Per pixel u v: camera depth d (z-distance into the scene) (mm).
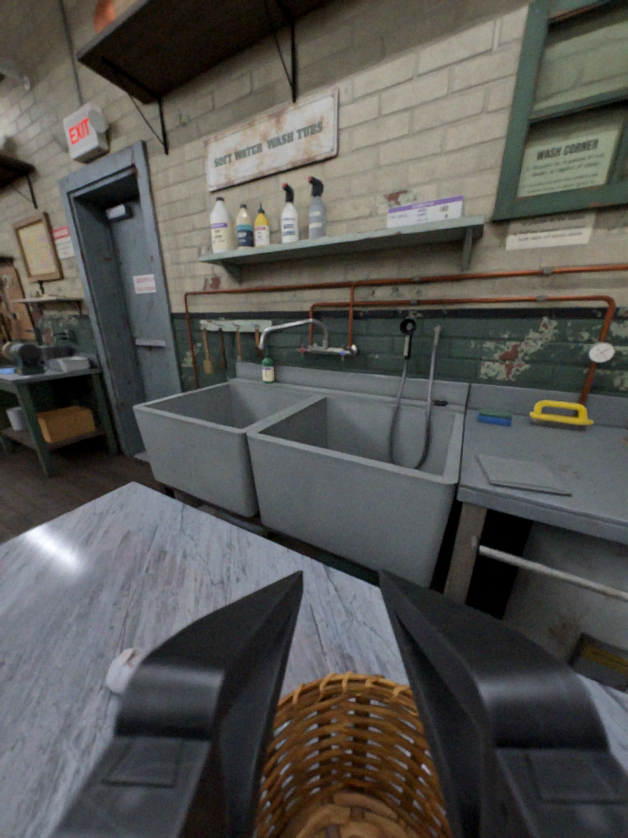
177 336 1812
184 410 1314
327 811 286
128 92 1257
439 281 1044
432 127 928
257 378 1555
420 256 1052
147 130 1468
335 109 1031
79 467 2364
